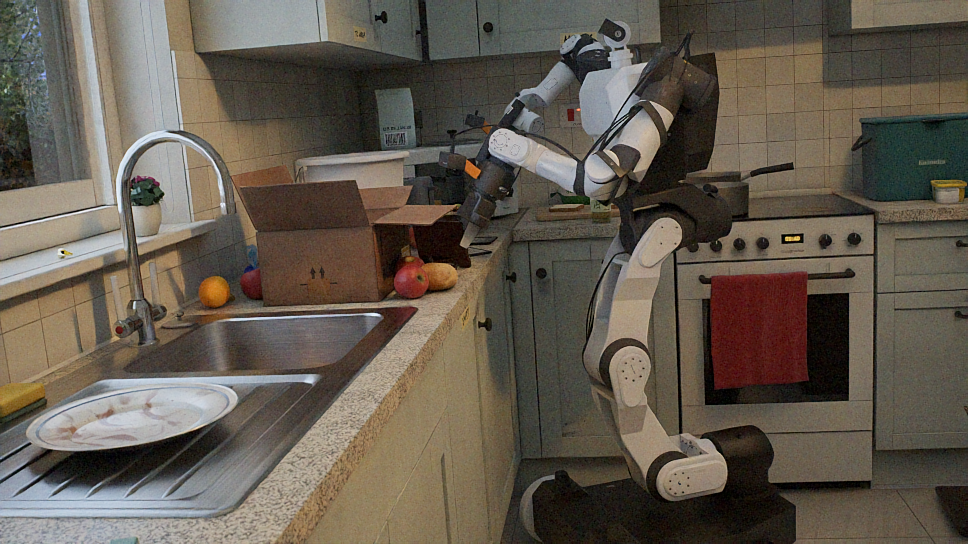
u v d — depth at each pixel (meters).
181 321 1.775
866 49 3.204
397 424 1.389
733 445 2.503
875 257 2.774
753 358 2.793
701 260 2.829
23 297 1.442
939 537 2.586
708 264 2.825
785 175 3.317
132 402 1.255
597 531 2.324
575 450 2.985
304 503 0.915
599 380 2.392
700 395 2.903
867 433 2.864
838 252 2.773
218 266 2.169
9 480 1.039
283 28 2.071
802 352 2.772
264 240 1.890
